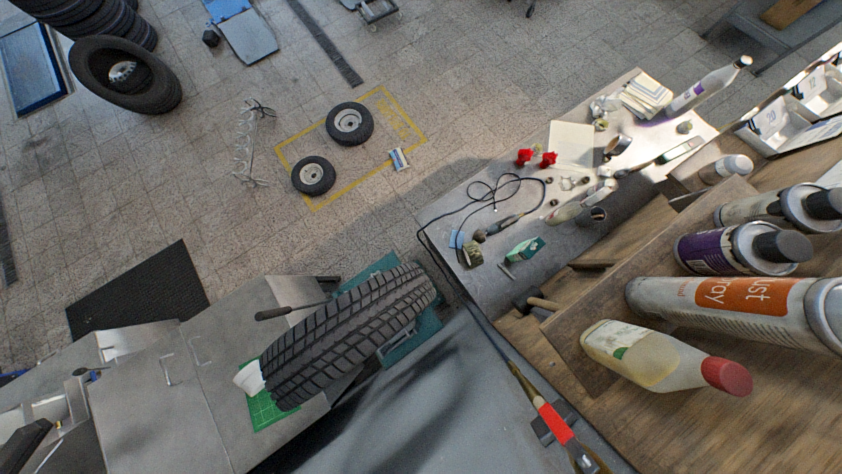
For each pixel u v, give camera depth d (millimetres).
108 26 2074
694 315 226
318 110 2122
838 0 1956
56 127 2179
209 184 1969
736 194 340
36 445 473
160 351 927
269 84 2218
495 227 838
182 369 907
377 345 468
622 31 2228
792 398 177
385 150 1992
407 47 2273
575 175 930
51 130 2172
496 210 895
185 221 1891
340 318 458
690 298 229
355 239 1803
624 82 1033
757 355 216
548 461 280
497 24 2306
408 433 549
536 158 955
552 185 922
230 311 957
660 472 187
